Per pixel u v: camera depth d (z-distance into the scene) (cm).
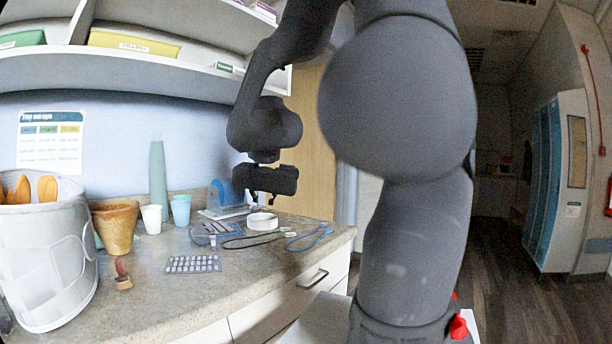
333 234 62.7
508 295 116.8
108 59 30.6
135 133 61.0
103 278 24.8
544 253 117.1
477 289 140.7
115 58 31.5
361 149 11.2
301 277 49.4
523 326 74.9
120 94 53.5
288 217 80.0
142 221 60.5
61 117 34.8
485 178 355.3
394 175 11.4
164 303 24.8
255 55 37.8
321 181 218.4
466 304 125.1
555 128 113.0
